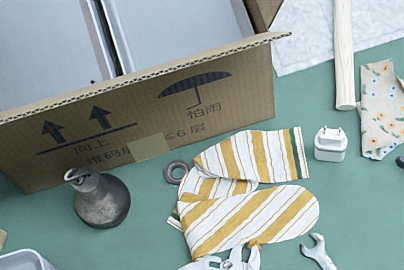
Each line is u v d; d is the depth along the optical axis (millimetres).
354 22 982
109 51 875
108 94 761
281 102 955
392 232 905
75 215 915
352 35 976
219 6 840
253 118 928
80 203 848
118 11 839
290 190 918
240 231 900
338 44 953
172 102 821
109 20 823
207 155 917
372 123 928
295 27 981
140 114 822
